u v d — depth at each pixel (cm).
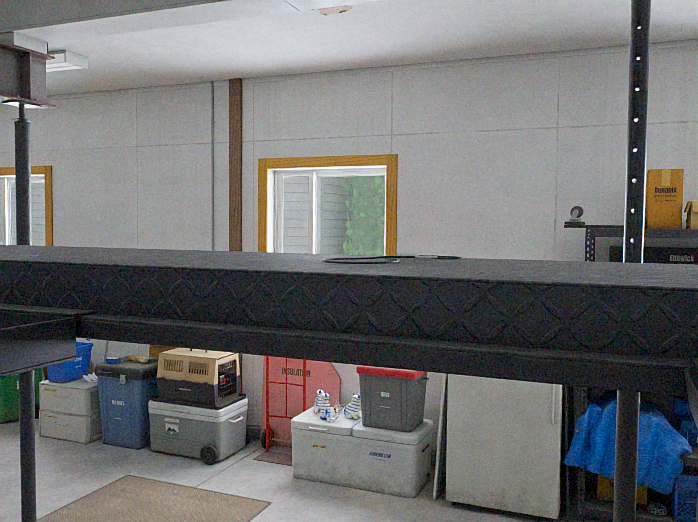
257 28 412.7
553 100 462.5
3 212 686.3
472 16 384.8
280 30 416.5
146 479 473.2
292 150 542.5
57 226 644.3
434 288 79.0
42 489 456.0
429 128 497.5
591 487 443.4
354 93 519.4
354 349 79.5
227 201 568.7
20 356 86.7
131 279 96.4
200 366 553.8
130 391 533.4
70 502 434.1
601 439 402.2
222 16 292.6
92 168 624.2
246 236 563.0
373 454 454.9
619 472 229.8
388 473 451.5
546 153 466.0
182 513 418.5
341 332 84.0
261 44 449.5
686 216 434.0
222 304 90.6
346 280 83.4
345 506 433.3
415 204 504.4
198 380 511.0
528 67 468.0
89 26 309.6
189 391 515.4
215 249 575.6
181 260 108.2
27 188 333.5
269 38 434.8
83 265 99.9
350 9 374.4
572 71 456.9
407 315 80.5
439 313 78.9
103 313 98.8
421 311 79.8
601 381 68.9
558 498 406.0
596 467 400.1
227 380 544.2
